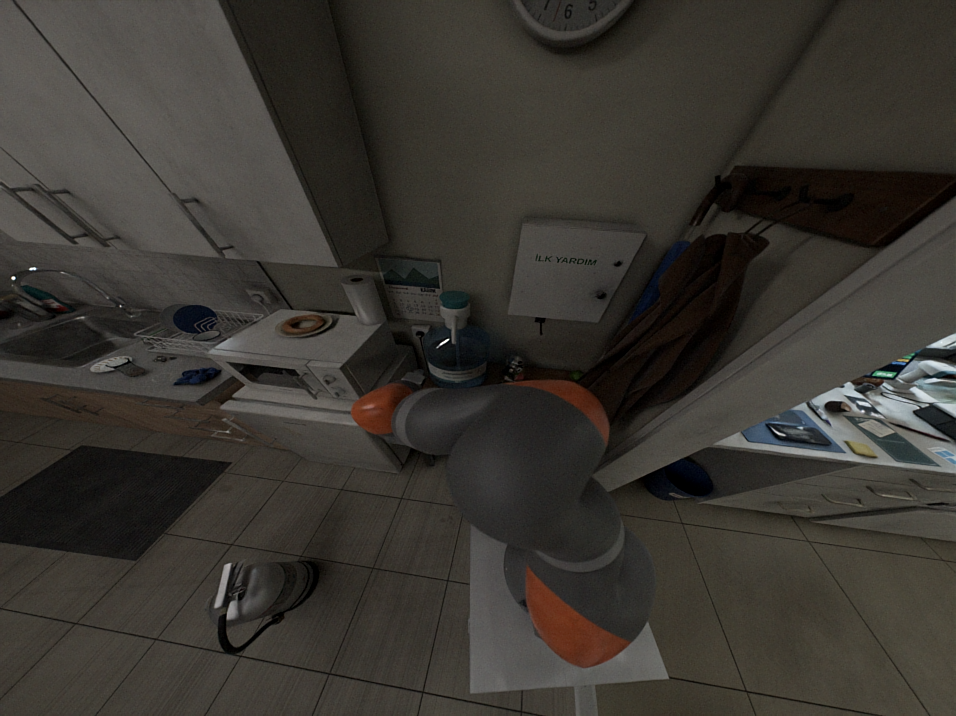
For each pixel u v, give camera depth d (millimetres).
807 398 515
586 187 713
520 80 571
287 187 542
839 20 439
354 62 581
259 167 518
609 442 998
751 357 474
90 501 1339
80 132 509
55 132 514
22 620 1005
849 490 979
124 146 519
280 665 943
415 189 771
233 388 1048
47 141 530
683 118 585
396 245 924
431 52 555
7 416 1721
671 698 920
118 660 938
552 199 747
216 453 1575
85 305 1415
